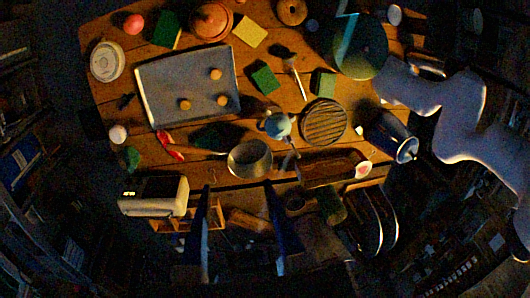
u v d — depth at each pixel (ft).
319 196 2.838
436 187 4.986
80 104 3.419
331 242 2.718
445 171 6.356
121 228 6.087
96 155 4.289
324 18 1.576
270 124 1.731
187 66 1.616
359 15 1.345
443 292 5.285
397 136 1.979
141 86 1.597
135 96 1.605
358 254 10.139
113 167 4.626
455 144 1.097
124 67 1.464
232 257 6.846
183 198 1.990
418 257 6.084
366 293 9.321
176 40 1.409
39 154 2.824
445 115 1.173
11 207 1.434
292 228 0.377
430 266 5.944
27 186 2.955
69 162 4.136
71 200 3.844
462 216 4.391
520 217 0.415
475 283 3.464
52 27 2.050
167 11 1.227
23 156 2.200
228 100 1.884
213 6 1.190
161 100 1.734
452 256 5.306
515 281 1.926
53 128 3.424
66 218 4.110
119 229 6.105
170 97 1.741
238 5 1.406
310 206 3.208
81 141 3.935
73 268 2.934
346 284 0.222
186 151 1.723
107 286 4.094
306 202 3.127
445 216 5.207
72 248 3.066
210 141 2.026
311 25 1.566
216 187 2.740
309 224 3.078
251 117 2.048
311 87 1.971
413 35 1.736
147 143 1.963
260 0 1.410
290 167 2.519
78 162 4.231
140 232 6.350
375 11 1.501
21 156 2.129
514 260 2.224
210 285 0.220
